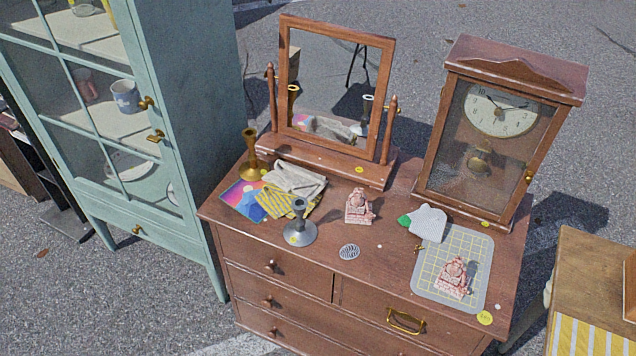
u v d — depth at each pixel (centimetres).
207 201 125.4
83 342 182.7
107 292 197.7
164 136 121.9
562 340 109.7
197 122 128.0
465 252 115.3
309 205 124.1
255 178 130.2
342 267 112.2
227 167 153.9
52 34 112.9
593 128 275.3
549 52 330.6
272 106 132.0
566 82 89.5
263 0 375.2
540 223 226.4
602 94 298.2
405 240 117.8
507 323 103.1
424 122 276.2
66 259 208.3
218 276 177.1
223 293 188.8
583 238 130.0
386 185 130.4
